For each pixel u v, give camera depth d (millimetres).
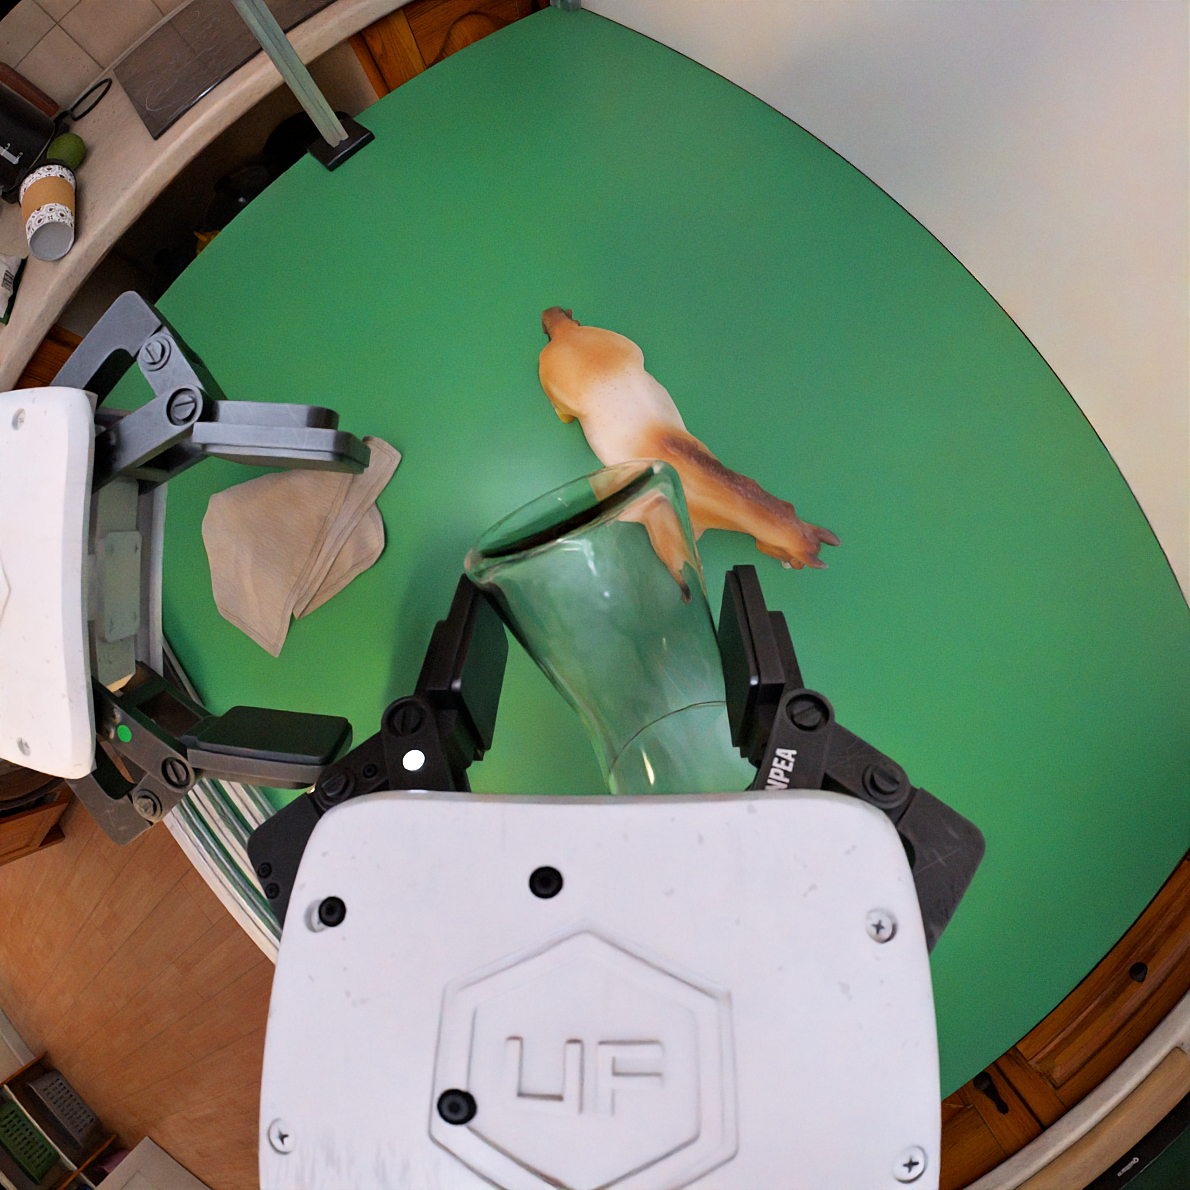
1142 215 175
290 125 736
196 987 1281
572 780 365
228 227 389
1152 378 254
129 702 102
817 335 359
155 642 126
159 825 1285
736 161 363
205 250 390
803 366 359
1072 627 345
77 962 1327
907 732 353
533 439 369
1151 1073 264
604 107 369
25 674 76
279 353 381
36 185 270
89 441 79
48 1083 1231
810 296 359
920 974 53
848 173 357
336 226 381
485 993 54
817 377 359
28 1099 1107
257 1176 1279
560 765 365
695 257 364
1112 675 342
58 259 345
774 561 359
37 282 347
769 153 361
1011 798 347
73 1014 1340
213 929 1274
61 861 1324
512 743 367
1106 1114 269
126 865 1297
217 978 1275
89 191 345
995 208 277
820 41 258
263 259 385
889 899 60
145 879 1291
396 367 375
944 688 352
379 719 373
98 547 94
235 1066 1275
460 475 371
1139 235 188
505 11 458
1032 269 292
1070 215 225
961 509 352
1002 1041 340
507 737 367
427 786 93
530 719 367
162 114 334
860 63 254
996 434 350
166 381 95
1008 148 225
